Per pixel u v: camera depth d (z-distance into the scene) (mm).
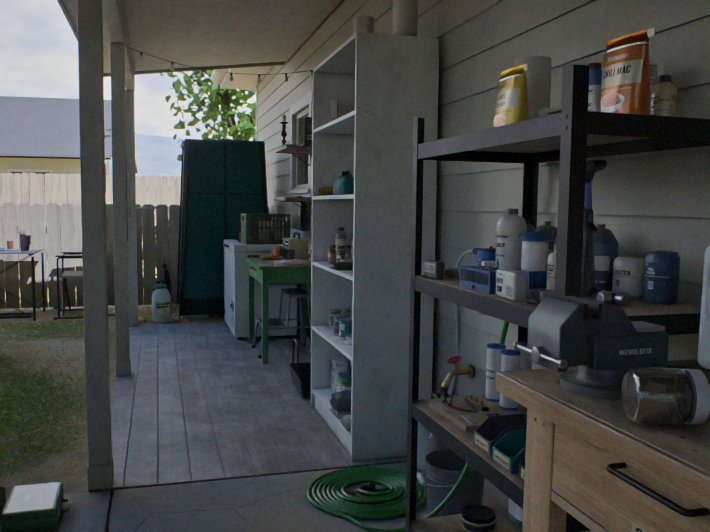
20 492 2593
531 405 1153
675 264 1618
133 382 4529
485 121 2757
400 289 3171
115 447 3317
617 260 1766
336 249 3879
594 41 2057
